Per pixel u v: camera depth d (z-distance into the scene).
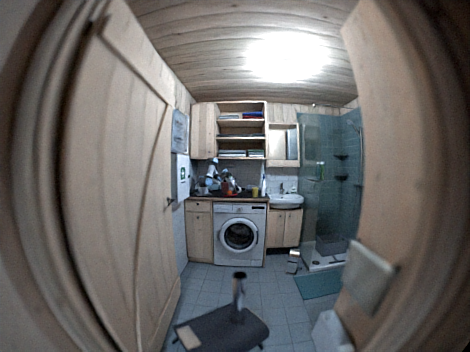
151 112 0.871
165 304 0.874
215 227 1.818
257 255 1.772
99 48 0.360
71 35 0.241
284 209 1.982
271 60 1.242
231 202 1.798
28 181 0.208
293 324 0.849
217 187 2.268
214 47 1.090
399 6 0.115
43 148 0.249
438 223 0.134
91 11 0.274
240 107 2.170
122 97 0.569
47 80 0.228
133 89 0.645
